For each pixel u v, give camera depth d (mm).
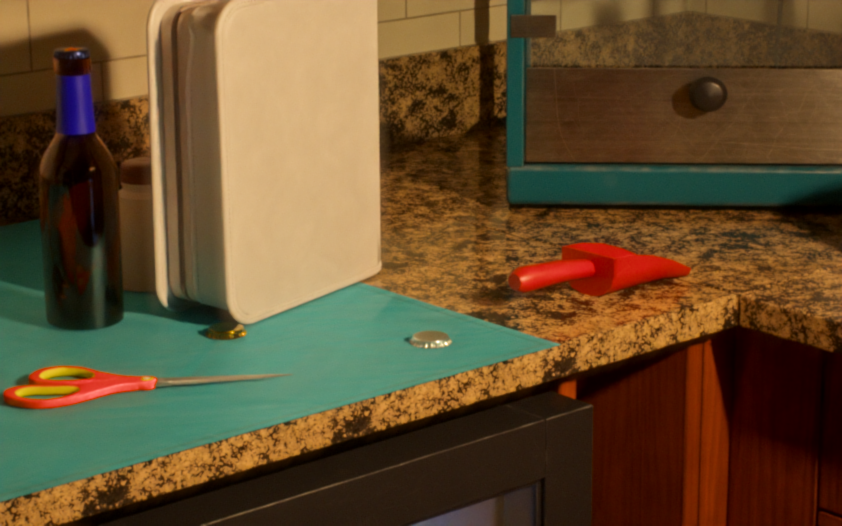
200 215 1670
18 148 2015
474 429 1614
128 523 1442
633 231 1967
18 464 1402
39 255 1897
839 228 1973
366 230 1803
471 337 1659
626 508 1893
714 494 1864
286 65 1678
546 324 1693
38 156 2031
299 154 1709
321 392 1536
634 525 1890
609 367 1874
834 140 1997
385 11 2285
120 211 1776
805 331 1726
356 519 1529
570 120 2007
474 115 2384
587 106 2002
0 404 1515
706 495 1857
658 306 1738
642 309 1730
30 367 1595
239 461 1463
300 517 1494
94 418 1486
